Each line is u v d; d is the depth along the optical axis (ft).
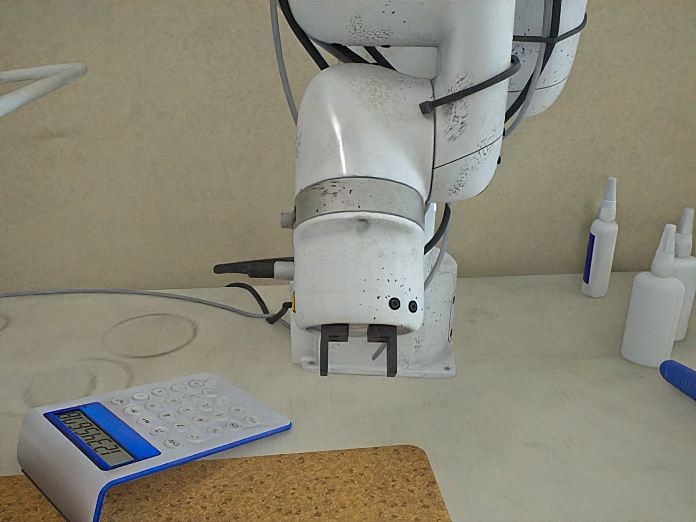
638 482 1.446
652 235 2.536
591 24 2.211
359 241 1.200
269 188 2.301
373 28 1.189
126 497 1.375
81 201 2.246
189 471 1.450
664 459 1.517
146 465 1.324
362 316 1.170
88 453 1.331
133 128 2.174
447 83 1.225
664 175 2.447
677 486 1.435
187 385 1.705
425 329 1.817
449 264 1.922
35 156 2.173
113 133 2.173
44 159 2.180
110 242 2.311
